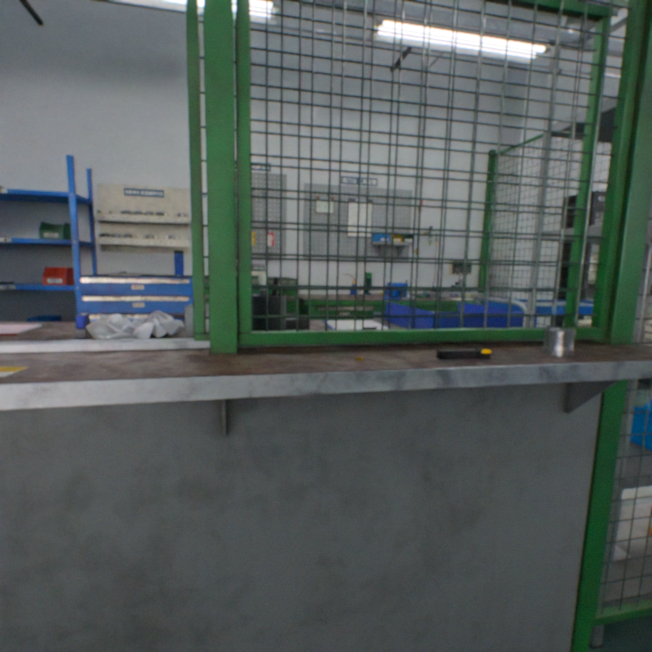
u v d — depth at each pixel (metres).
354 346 0.863
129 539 0.780
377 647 0.943
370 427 0.857
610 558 1.153
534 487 0.975
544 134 1.345
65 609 0.772
